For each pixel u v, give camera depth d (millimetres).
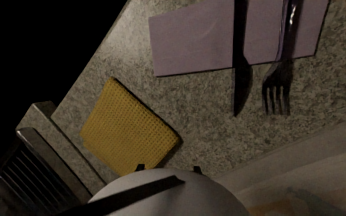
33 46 1471
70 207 382
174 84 209
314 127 171
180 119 222
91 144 285
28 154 373
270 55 162
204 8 169
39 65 1523
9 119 1950
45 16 1326
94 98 265
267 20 155
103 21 1166
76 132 307
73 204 376
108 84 230
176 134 225
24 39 1479
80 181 351
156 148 237
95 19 1183
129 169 271
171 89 212
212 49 176
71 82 1459
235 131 200
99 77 248
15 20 1441
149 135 235
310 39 150
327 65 154
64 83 1492
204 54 180
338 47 149
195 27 176
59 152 344
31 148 324
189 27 178
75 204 374
